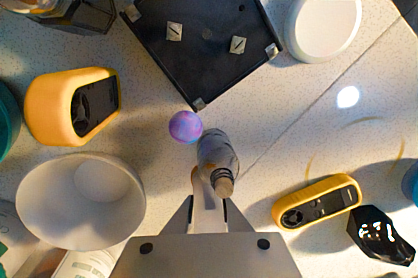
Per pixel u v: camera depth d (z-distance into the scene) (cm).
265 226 33.0
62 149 25.9
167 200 29.8
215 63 19.0
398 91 27.3
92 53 22.6
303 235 34.3
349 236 35.2
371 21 24.1
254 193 30.7
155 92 24.5
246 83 25.1
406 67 26.3
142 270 10.0
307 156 29.4
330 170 30.5
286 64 24.8
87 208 27.6
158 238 12.0
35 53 22.3
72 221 26.3
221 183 17.8
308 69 25.2
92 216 27.4
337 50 23.1
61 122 13.6
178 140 23.5
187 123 22.6
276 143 28.2
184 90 19.5
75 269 27.3
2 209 26.2
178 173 28.4
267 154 28.7
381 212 33.0
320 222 33.7
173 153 27.4
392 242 31.7
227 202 20.1
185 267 10.1
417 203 30.2
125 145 26.4
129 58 23.1
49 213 25.0
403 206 33.9
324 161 29.9
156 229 31.3
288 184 30.7
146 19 17.4
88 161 26.3
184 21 17.7
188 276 9.6
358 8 22.0
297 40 22.4
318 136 28.4
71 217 26.4
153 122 25.7
